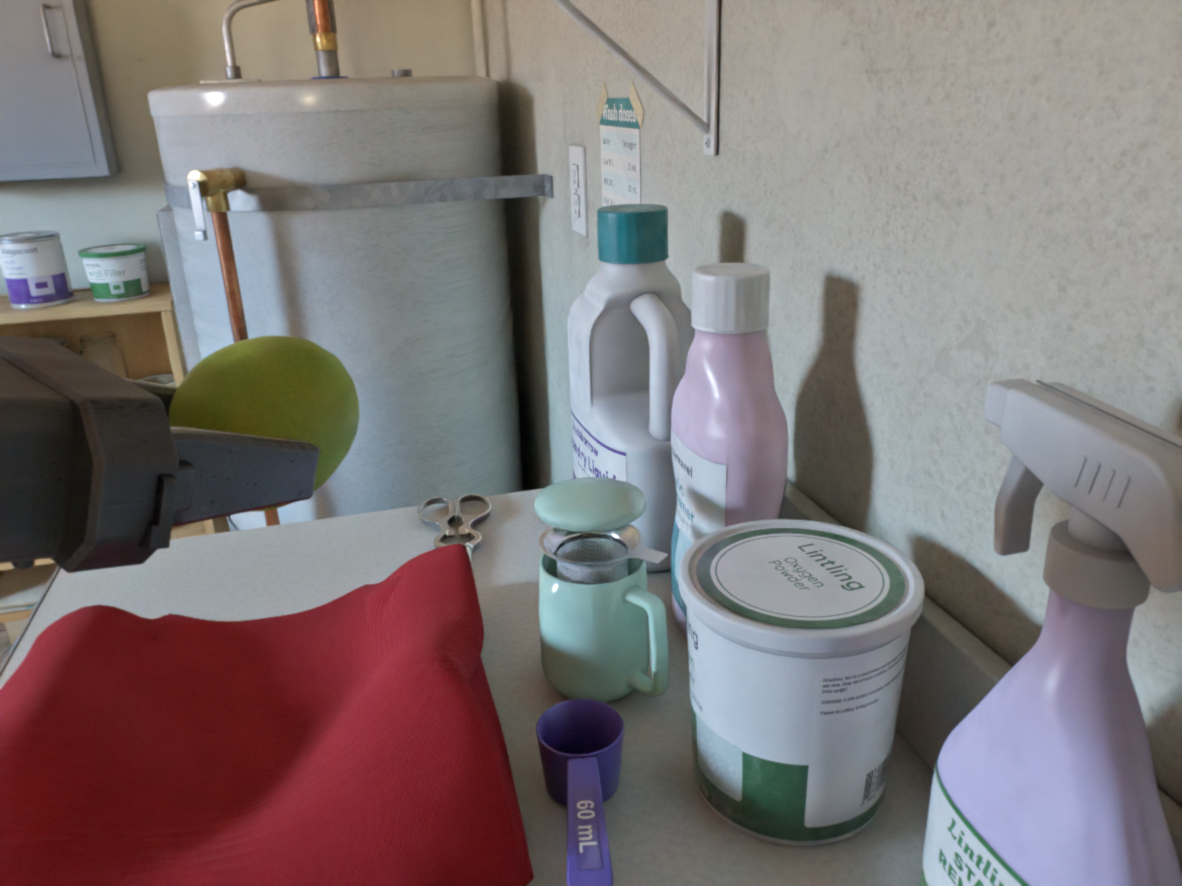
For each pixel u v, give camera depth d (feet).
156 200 6.085
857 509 2.024
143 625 2.195
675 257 2.945
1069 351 1.364
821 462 2.160
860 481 1.997
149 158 5.991
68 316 5.524
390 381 4.776
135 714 1.802
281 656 2.114
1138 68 1.189
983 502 1.601
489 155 4.923
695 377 1.962
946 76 1.557
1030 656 1.121
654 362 2.305
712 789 1.650
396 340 4.720
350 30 6.040
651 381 2.334
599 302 2.419
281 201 4.373
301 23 5.953
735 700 1.523
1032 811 1.105
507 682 2.062
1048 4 1.321
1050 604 1.079
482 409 5.193
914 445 1.782
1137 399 1.255
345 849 1.395
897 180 1.729
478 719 1.585
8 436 0.839
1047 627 1.088
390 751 1.539
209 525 6.196
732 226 2.486
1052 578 1.053
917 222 1.685
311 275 4.511
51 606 2.441
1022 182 1.415
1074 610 1.044
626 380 2.477
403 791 1.458
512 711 1.965
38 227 5.961
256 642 2.184
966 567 1.670
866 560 1.630
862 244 1.873
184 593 2.482
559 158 4.291
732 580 1.580
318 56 4.681
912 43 1.635
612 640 1.878
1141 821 1.040
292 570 2.583
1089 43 1.260
